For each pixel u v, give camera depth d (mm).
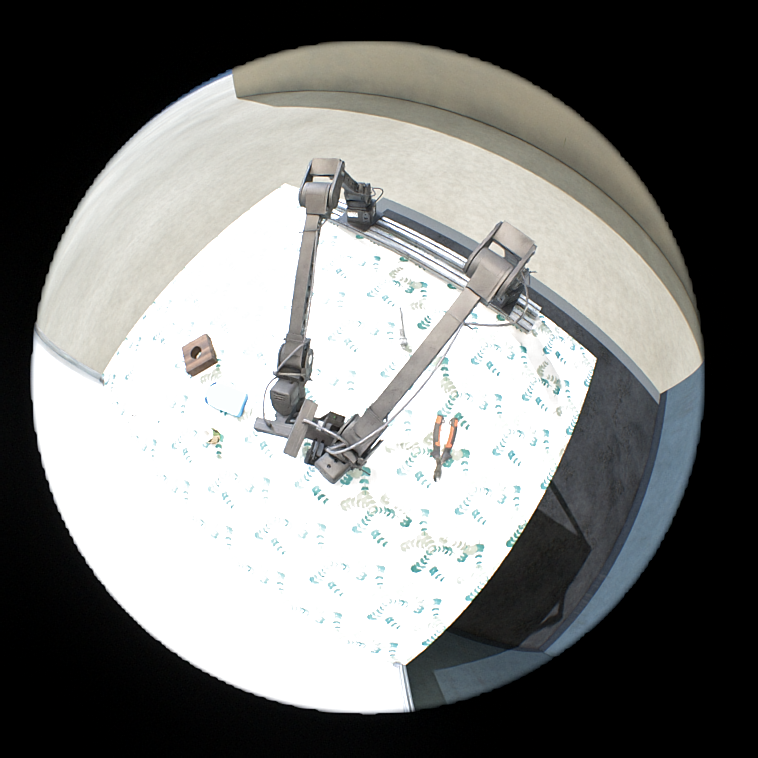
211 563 601
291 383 687
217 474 782
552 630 1133
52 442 327
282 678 306
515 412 828
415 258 985
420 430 820
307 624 608
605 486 1508
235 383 876
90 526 300
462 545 706
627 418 1661
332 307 957
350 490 769
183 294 1007
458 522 729
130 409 850
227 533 722
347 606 651
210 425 832
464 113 3311
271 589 666
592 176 2727
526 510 728
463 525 726
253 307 968
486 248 446
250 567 688
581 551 1366
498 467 776
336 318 943
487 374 870
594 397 1732
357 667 484
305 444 812
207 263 1055
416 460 792
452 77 2586
